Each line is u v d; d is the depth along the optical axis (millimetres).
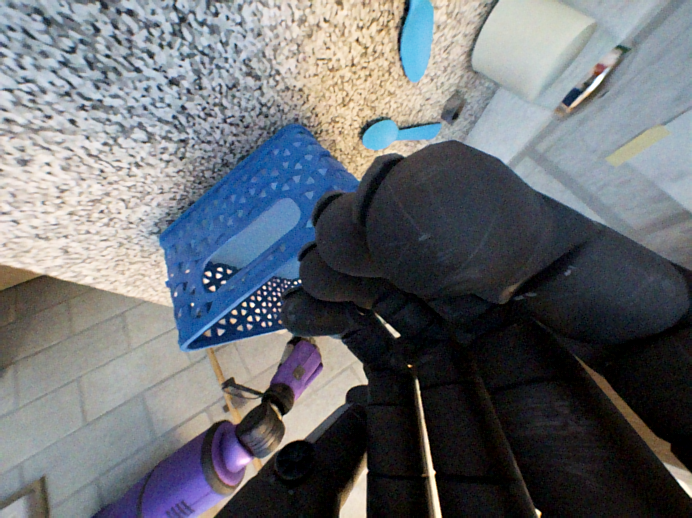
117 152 98
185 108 101
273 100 124
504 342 55
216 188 146
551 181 269
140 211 130
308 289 68
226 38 89
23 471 515
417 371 86
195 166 129
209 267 200
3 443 529
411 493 63
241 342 786
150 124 98
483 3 143
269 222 215
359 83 147
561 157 247
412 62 150
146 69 82
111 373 658
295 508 52
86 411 601
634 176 203
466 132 306
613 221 235
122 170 106
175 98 96
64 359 646
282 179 130
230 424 401
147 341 724
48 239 109
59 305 713
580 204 254
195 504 288
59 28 62
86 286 761
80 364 650
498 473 50
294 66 114
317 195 119
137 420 619
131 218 129
